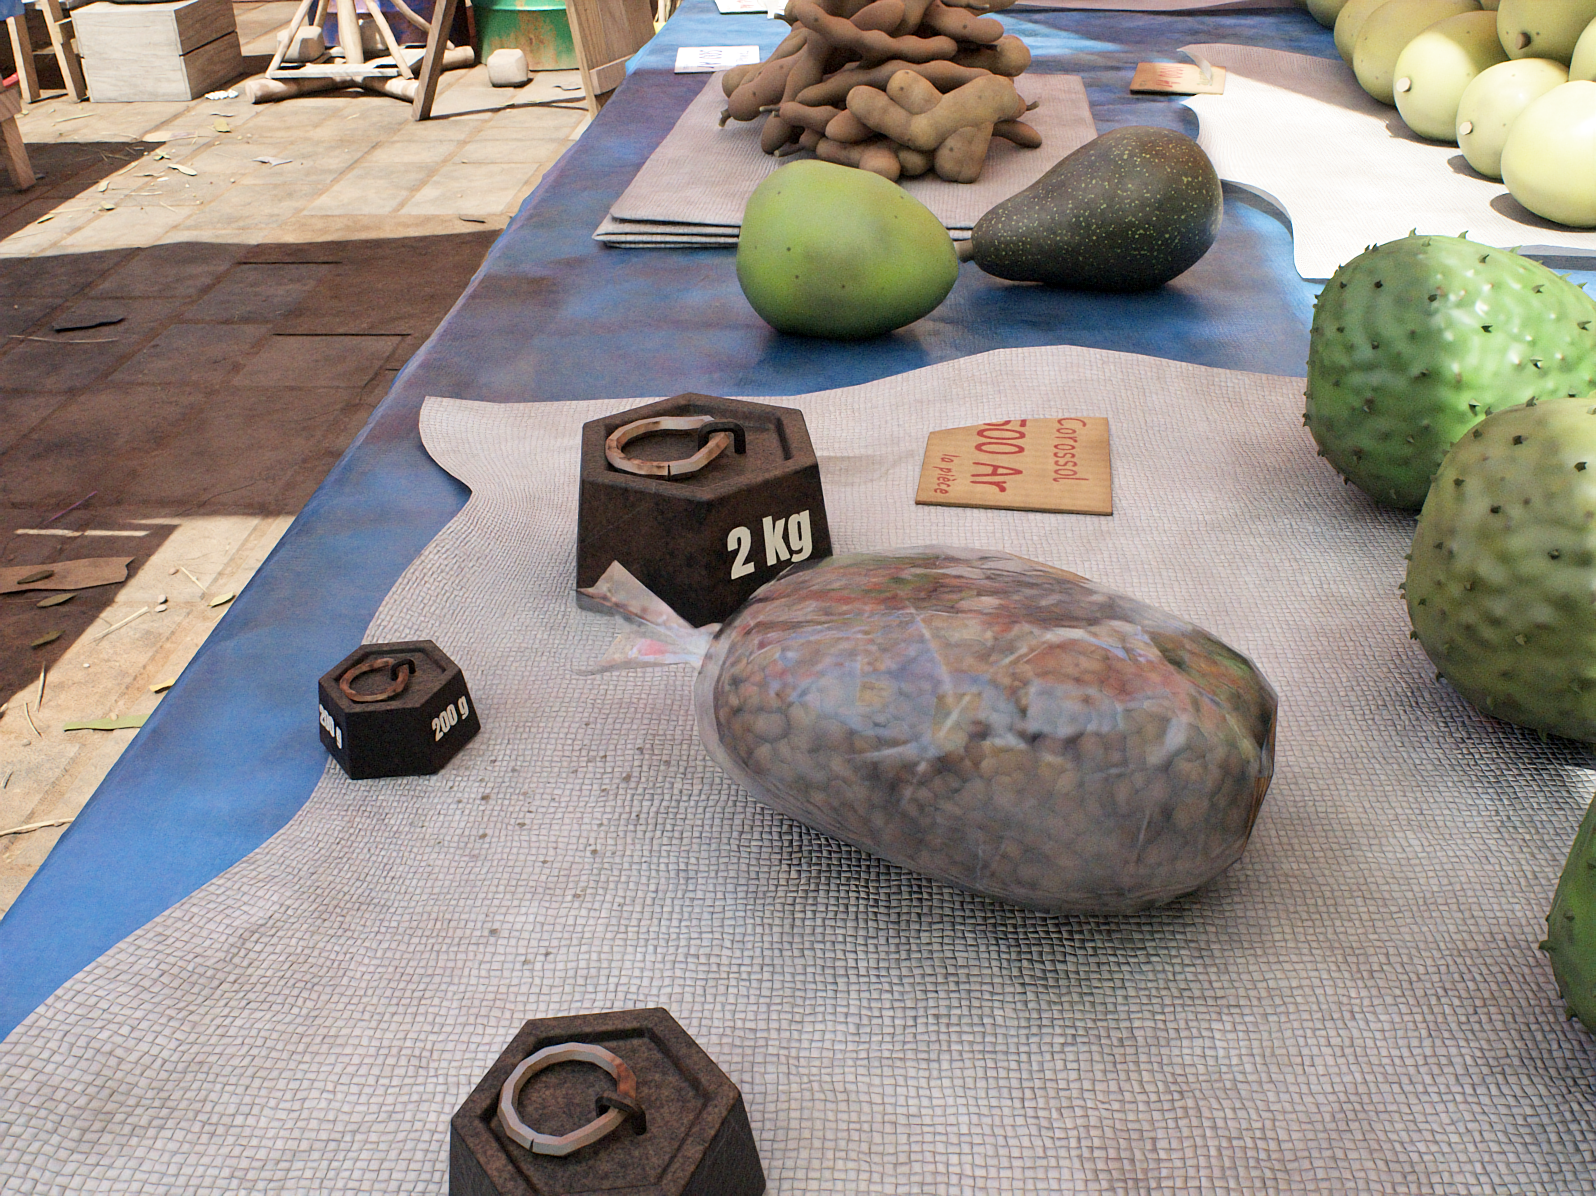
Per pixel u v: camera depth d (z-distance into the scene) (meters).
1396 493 0.539
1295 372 0.693
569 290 0.810
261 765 0.442
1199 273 0.820
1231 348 0.721
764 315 0.730
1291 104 1.166
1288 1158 0.314
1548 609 0.397
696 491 0.482
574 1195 0.273
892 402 0.650
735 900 0.386
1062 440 0.622
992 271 0.792
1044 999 0.355
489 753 0.444
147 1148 0.319
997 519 0.567
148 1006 0.347
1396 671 0.473
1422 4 1.106
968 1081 0.334
